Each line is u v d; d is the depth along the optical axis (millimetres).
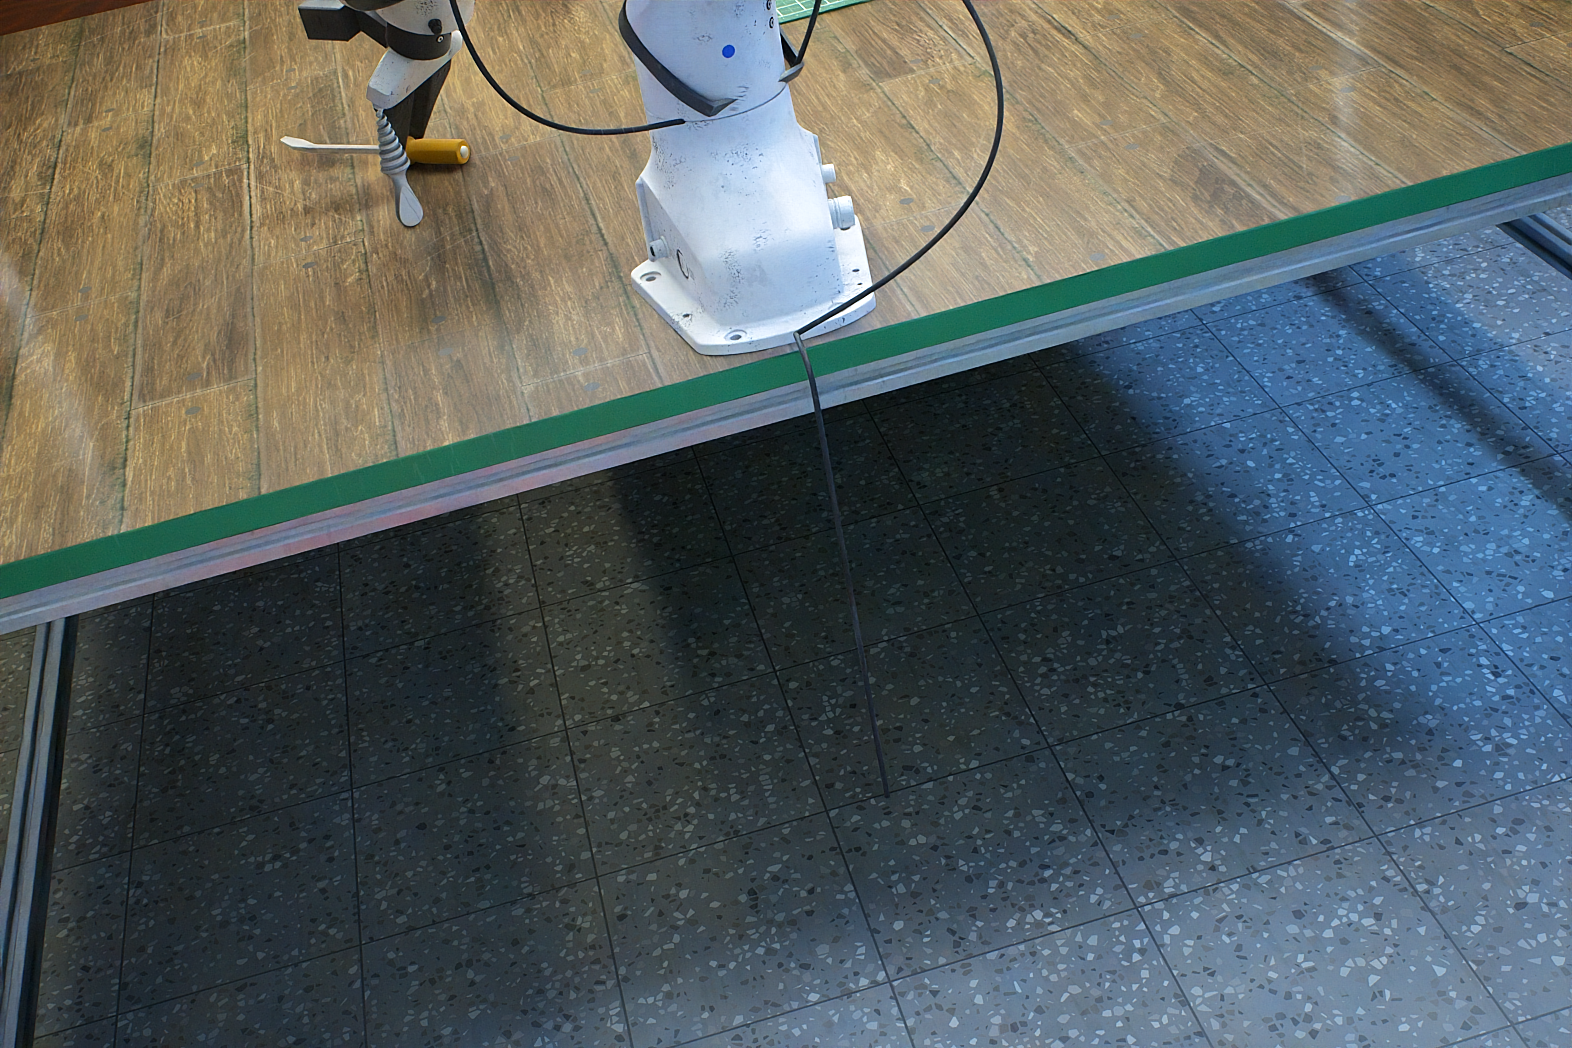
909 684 2185
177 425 1443
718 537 2487
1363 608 2173
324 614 2480
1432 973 1739
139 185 1856
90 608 1362
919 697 2164
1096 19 1832
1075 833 1952
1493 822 1877
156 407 1472
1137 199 1508
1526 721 1985
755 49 1393
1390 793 1931
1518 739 1965
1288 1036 1706
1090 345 2742
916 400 2691
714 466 2630
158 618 2531
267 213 1751
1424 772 1947
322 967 1958
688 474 2623
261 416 1434
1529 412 2440
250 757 2259
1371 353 2611
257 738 2287
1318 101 1605
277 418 1428
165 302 1627
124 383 1514
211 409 1456
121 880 2115
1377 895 1824
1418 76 1616
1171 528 2353
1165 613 2220
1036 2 1893
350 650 2405
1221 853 1899
